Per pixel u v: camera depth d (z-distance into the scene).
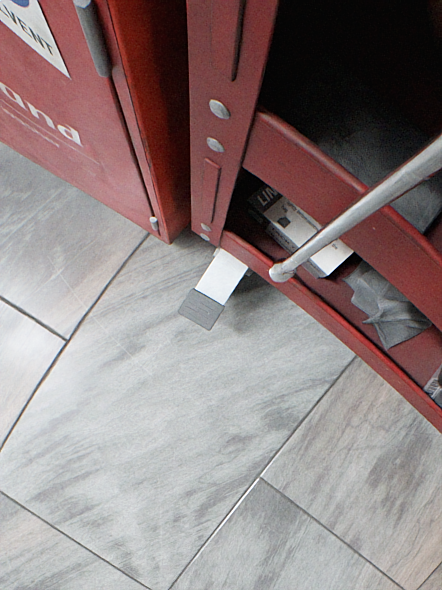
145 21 0.161
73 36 0.171
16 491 0.773
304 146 0.191
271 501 0.814
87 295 0.663
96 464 0.768
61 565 0.830
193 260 0.655
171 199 0.432
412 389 0.531
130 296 0.670
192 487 0.795
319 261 0.489
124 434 0.753
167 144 0.294
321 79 0.205
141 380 0.723
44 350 0.689
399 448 0.793
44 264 0.635
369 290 0.524
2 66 0.258
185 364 0.718
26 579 0.835
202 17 0.138
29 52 0.214
